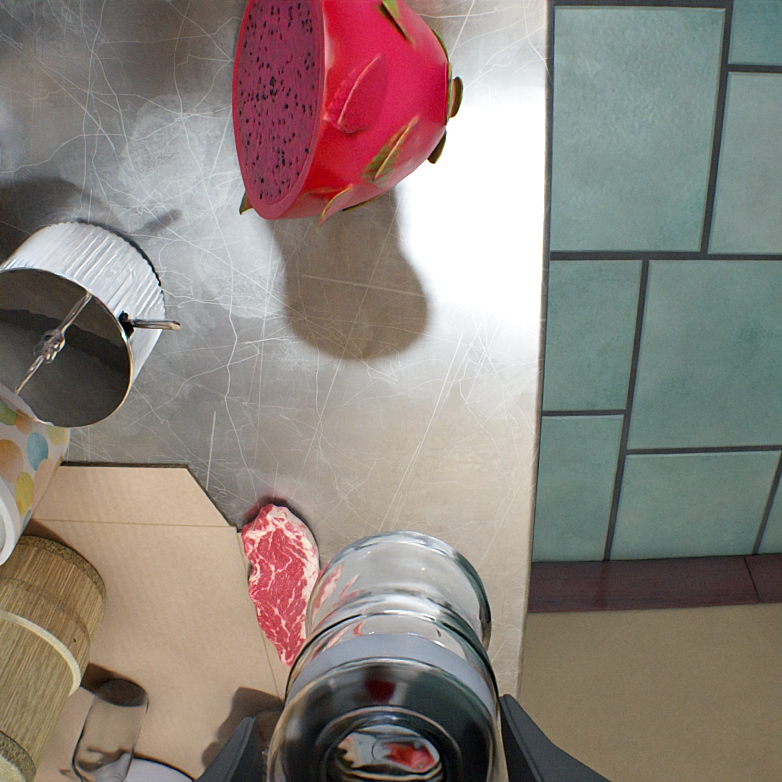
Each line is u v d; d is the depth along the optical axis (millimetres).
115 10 304
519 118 320
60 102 326
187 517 449
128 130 332
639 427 1498
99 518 456
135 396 409
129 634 515
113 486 441
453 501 433
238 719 561
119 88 322
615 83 1158
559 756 149
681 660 1459
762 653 1449
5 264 324
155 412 414
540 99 315
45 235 344
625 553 1679
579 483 1580
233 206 349
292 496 439
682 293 1341
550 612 1592
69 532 465
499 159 330
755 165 1207
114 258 343
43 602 430
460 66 310
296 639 487
